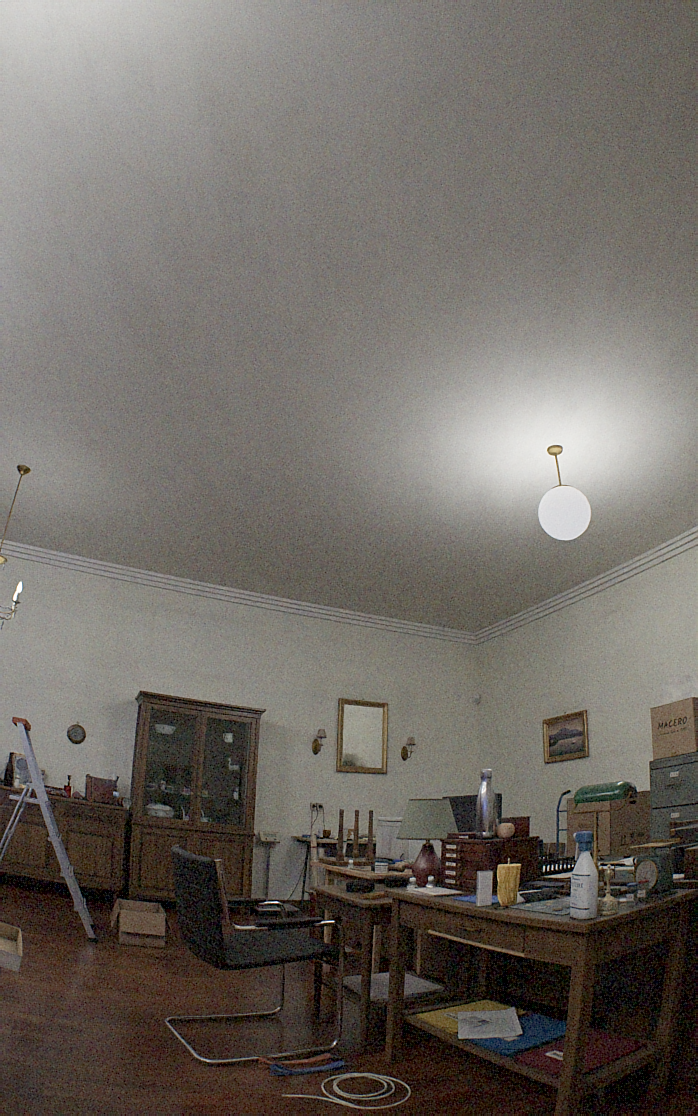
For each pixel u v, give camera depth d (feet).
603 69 4.656
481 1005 5.799
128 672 17.811
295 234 7.489
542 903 4.839
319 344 9.597
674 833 5.885
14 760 14.633
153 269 7.987
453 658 23.275
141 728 16.070
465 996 6.479
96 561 18.260
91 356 9.724
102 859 13.932
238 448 12.499
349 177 6.587
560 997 5.480
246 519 15.472
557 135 5.675
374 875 8.610
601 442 11.665
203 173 6.466
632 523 14.811
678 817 11.382
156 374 10.271
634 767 15.258
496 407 10.918
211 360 9.964
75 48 4.433
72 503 14.829
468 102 5.421
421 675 22.376
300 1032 6.340
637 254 7.224
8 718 15.564
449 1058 5.406
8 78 4.578
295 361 9.998
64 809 13.994
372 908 6.508
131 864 14.439
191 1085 4.297
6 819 13.154
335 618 21.557
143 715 16.235
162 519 15.586
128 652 18.037
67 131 5.551
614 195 6.364
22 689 16.082
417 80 5.200
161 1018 6.199
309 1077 4.859
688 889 4.386
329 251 7.774
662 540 15.626
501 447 12.112
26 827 13.321
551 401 10.616
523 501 14.101
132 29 4.352
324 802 18.993
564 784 17.652
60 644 17.125
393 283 8.304
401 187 6.702
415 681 22.171
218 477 13.592
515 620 21.679
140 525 15.943
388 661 21.987
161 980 7.966
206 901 5.921
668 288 7.701
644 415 10.691
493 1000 6.045
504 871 5.078
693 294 7.700
